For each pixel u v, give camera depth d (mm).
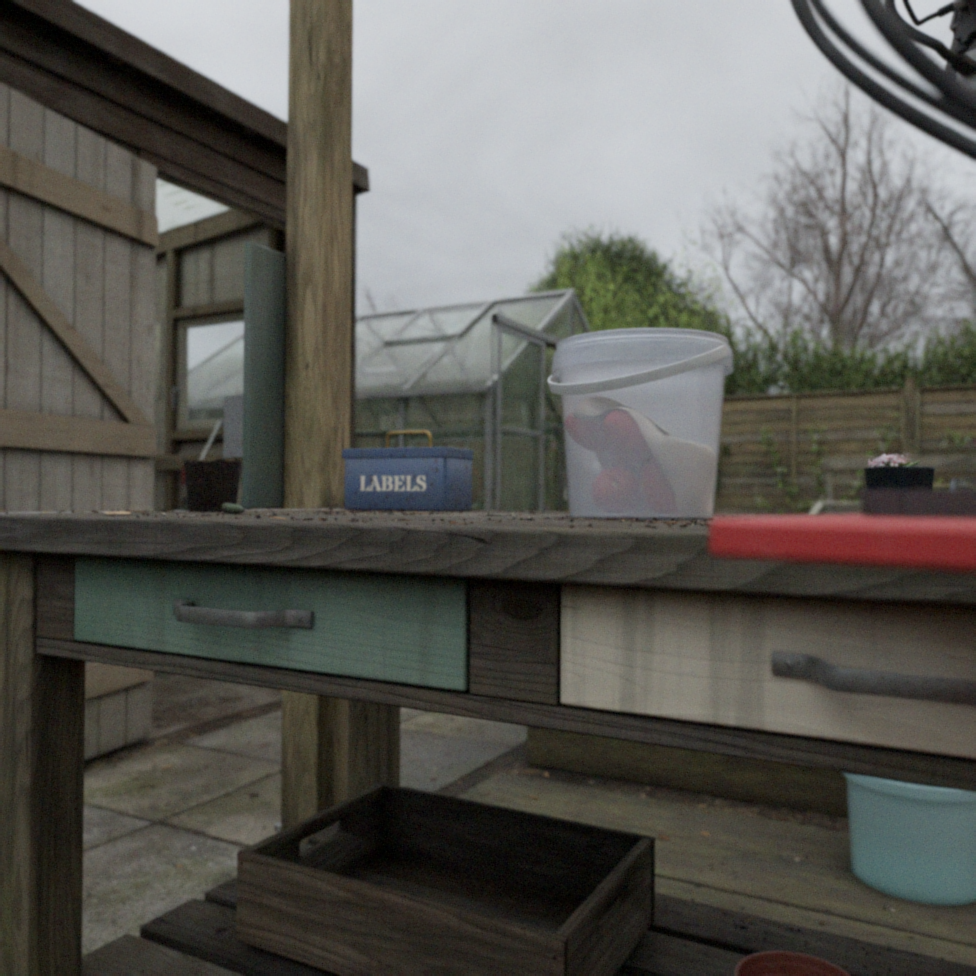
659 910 1168
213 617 743
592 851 1146
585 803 2307
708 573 548
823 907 1725
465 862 1238
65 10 2549
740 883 1830
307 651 741
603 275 22568
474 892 1173
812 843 2049
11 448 2331
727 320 8864
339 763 1582
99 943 1570
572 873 1159
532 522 765
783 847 2025
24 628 922
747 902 1742
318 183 1543
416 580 689
